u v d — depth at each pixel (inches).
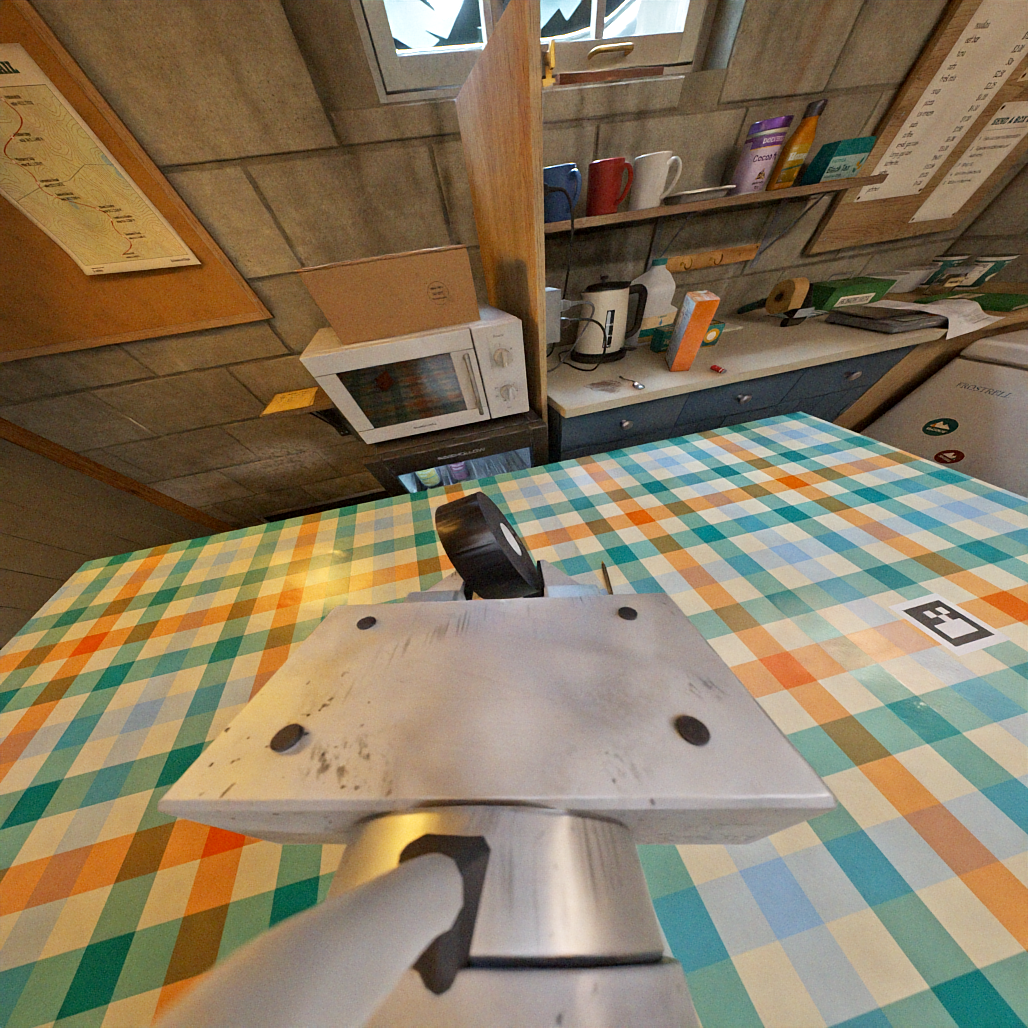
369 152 24.38
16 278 25.05
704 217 33.99
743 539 20.32
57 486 35.52
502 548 5.02
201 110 21.02
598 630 3.44
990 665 13.76
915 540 18.86
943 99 29.51
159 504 46.02
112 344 30.50
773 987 8.73
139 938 10.64
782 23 24.04
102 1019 9.54
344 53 20.67
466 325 23.44
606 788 2.02
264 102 21.36
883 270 45.68
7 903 11.61
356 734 2.49
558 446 34.42
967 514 19.85
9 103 18.98
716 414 35.73
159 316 29.27
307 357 21.62
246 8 18.57
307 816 2.17
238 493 51.12
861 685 13.74
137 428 38.07
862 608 16.21
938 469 23.12
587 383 31.65
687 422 35.64
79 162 21.28
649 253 35.88
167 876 11.68
